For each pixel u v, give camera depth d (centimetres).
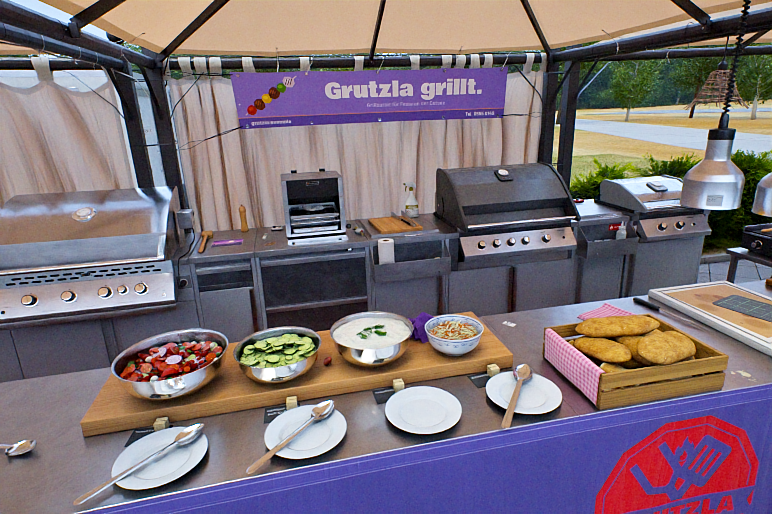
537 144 412.1
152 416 140.0
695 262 386.1
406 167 395.2
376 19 319.9
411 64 364.5
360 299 327.4
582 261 358.2
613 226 359.2
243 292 310.2
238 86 340.4
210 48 322.6
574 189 540.6
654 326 154.6
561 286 364.4
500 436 133.0
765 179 173.9
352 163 385.7
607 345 150.1
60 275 277.9
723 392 148.1
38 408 151.8
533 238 340.9
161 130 337.6
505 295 355.6
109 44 237.8
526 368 157.2
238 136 364.9
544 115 400.4
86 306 278.1
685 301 204.4
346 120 363.6
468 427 134.8
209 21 299.3
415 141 394.4
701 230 365.5
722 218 576.9
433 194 407.3
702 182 173.0
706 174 172.4
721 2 232.2
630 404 142.8
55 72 522.6
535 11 330.7
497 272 348.4
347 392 152.3
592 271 366.7
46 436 138.6
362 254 318.3
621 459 145.5
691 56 411.6
